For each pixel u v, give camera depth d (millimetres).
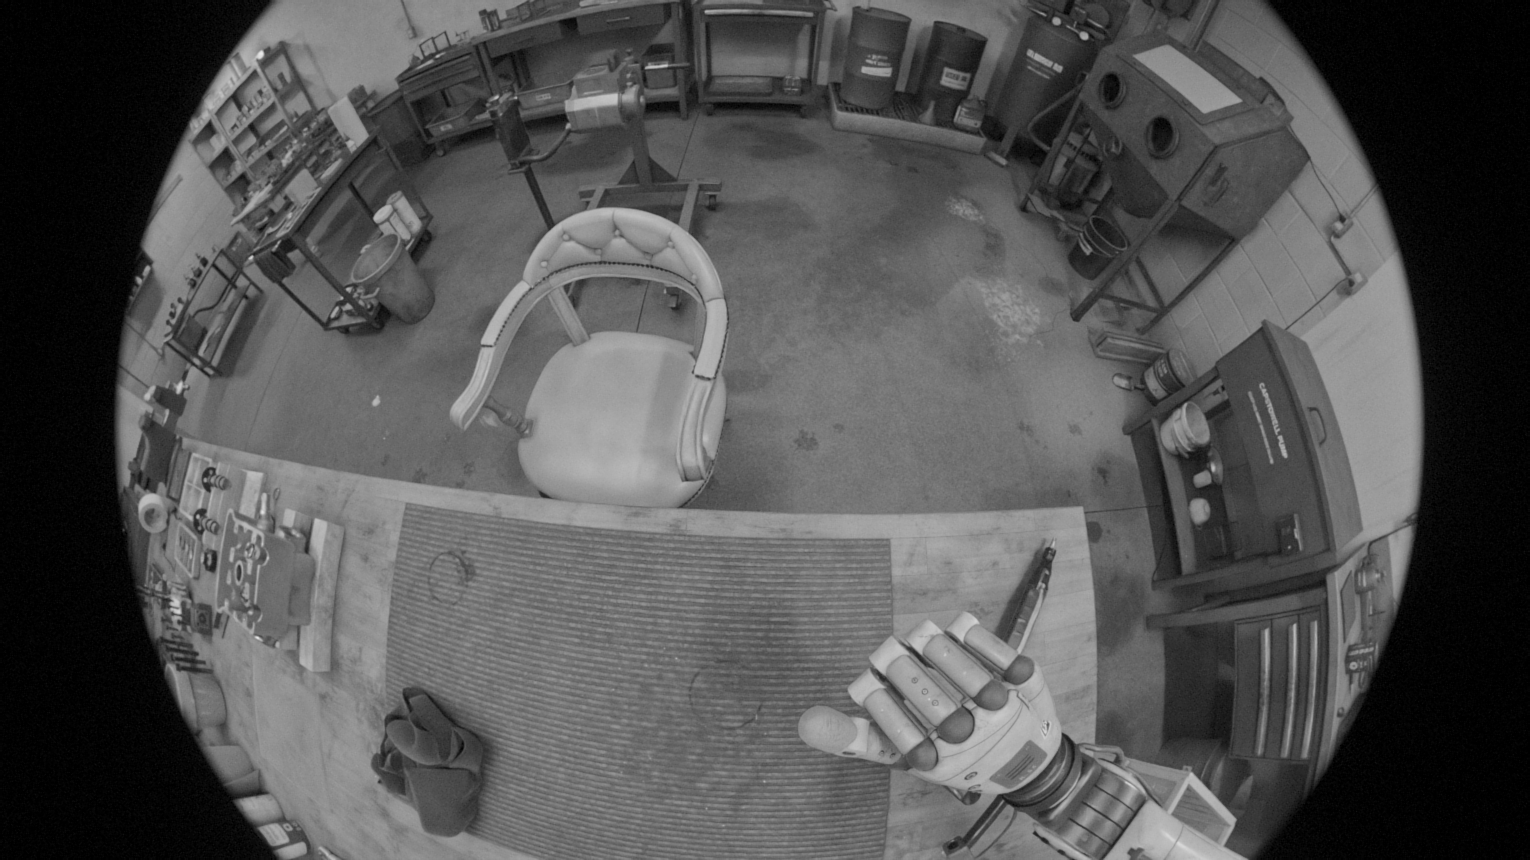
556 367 1021
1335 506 460
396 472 1328
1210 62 681
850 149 2242
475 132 2475
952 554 434
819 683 375
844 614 405
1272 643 557
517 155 1031
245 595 218
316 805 203
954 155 2324
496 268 1770
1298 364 665
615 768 325
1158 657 1106
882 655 218
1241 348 845
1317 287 649
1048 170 2062
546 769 316
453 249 1845
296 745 241
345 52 1348
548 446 930
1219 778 558
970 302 1755
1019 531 445
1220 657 1044
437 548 404
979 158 2346
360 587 372
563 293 936
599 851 279
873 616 403
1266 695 497
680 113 2406
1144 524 1345
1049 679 371
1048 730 182
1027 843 280
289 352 1567
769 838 300
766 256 1804
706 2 1703
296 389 1463
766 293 1714
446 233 1909
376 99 1906
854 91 2184
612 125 1156
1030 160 2425
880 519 449
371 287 1293
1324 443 545
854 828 305
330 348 1575
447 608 378
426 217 1788
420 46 1521
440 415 1440
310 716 273
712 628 395
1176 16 820
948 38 1748
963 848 192
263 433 1337
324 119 1447
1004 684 183
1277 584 792
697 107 2448
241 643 280
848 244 1861
